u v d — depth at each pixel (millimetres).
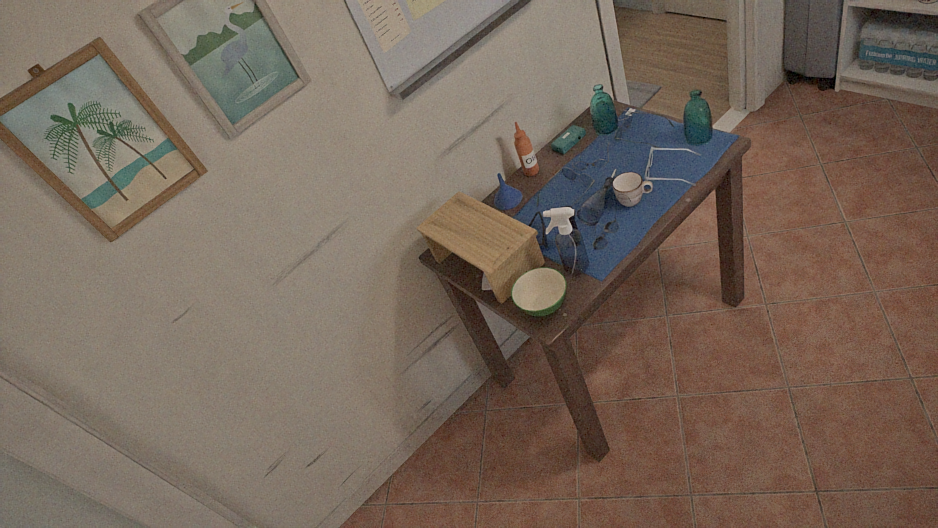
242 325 1702
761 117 3007
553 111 2146
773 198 2657
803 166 2720
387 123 1736
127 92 1290
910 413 1927
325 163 1663
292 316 1796
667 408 2193
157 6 1253
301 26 1474
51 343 1404
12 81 1169
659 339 2385
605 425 2226
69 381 1464
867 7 2601
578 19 2044
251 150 1518
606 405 2276
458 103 1867
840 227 2453
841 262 2350
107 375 1517
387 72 1662
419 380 2272
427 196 1938
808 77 3086
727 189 1954
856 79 2848
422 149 1851
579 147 2081
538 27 1947
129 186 1366
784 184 2688
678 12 3827
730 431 2069
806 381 2097
